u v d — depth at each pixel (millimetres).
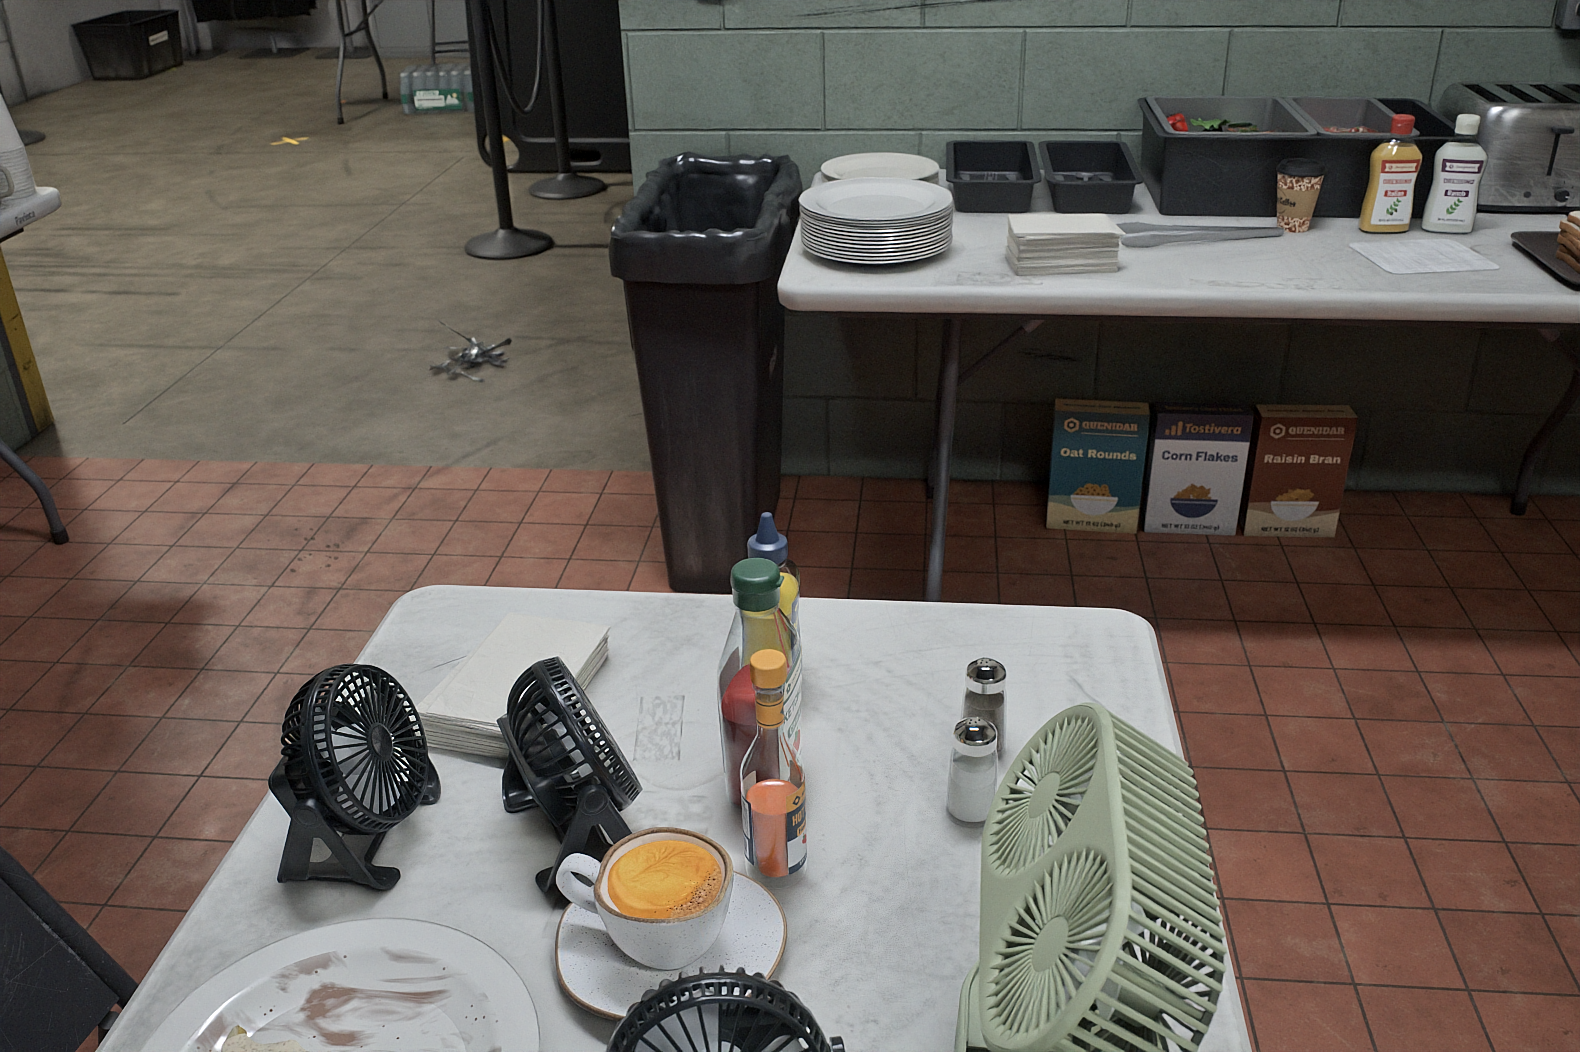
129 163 6177
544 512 3079
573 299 4352
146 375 3877
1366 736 2295
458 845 1041
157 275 4694
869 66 2737
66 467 3351
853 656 1252
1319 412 2779
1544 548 2829
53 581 2860
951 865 1009
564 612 1331
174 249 4962
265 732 2381
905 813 1061
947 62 2717
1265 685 2431
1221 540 2892
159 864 2090
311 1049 867
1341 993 1813
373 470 3292
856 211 2265
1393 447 3018
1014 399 3059
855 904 976
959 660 1242
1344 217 2433
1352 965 1855
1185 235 2304
